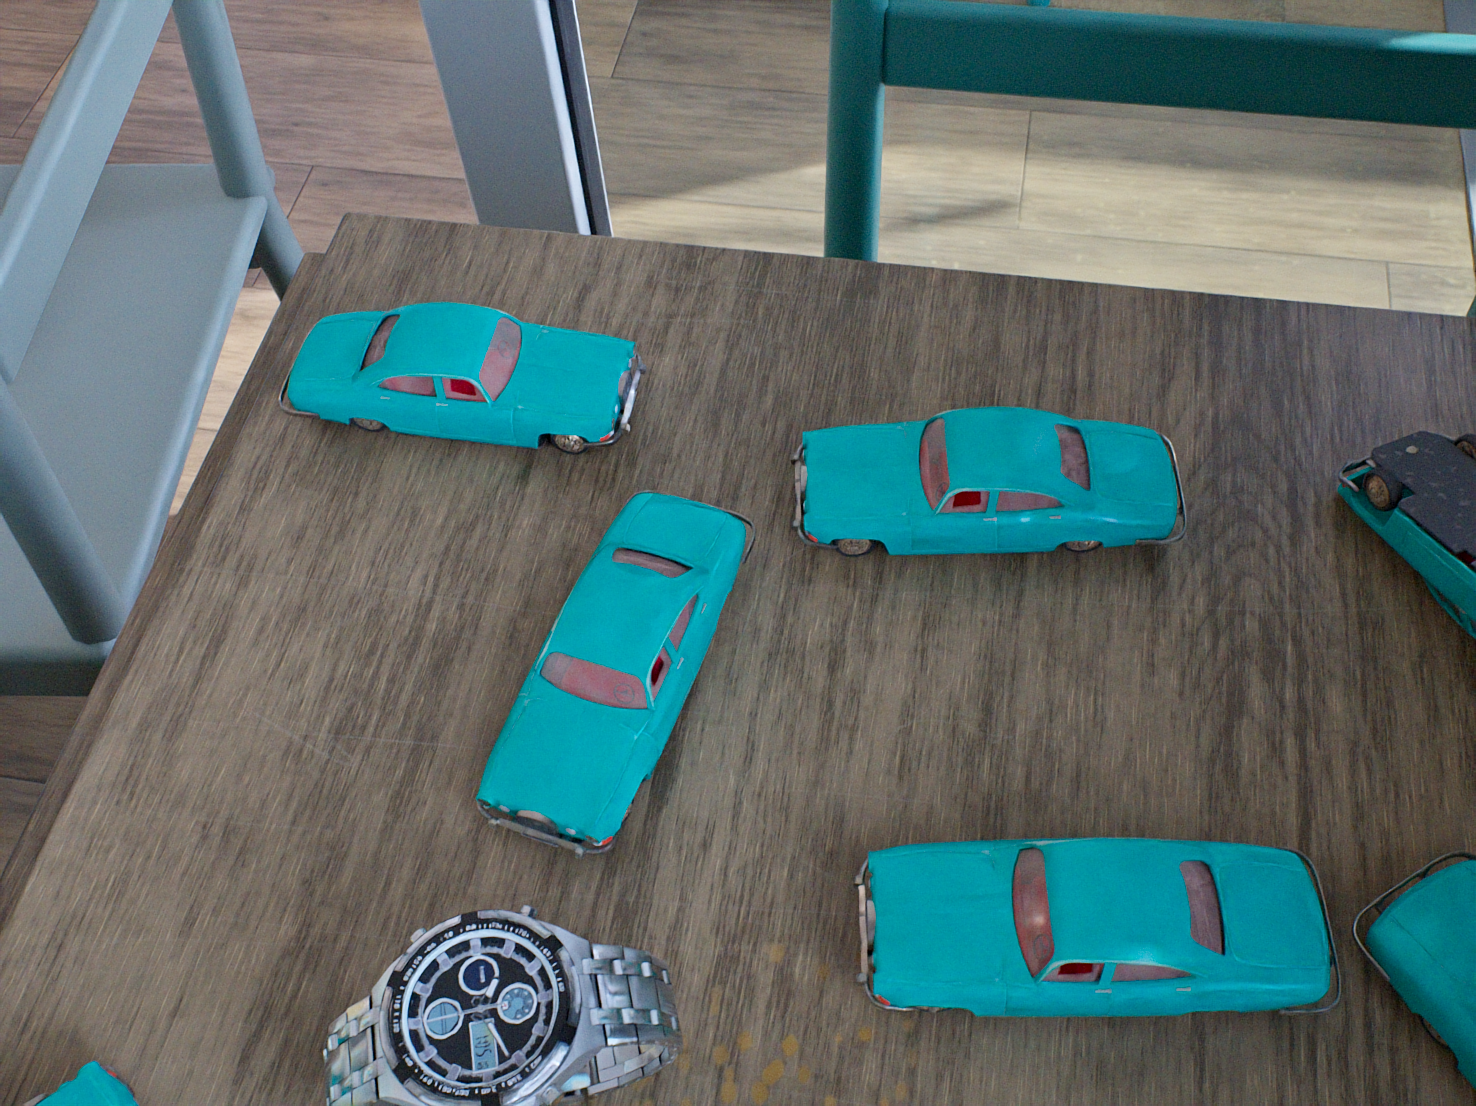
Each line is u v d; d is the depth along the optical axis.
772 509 0.481
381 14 1.879
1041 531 0.450
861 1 0.731
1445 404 0.492
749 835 0.417
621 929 0.403
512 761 0.411
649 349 0.524
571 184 1.121
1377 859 0.404
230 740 0.443
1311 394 0.497
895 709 0.438
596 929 0.404
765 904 0.405
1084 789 0.420
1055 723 0.432
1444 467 0.452
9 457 0.688
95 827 0.429
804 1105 0.375
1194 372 0.505
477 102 1.070
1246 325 0.516
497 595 0.468
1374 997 0.383
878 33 0.747
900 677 0.444
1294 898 0.379
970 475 0.445
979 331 0.521
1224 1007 0.370
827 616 0.457
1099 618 0.452
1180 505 0.462
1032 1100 0.373
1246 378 0.503
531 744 0.413
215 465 0.534
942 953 0.373
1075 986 0.366
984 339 0.519
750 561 0.470
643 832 0.419
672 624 0.421
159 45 1.864
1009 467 0.444
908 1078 0.377
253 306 1.596
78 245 1.004
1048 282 0.533
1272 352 0.509
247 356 1.554
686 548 0.447
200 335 0.951
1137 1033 0.381
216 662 0.459
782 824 0.419
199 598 0.473
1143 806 0.416
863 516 0.453
